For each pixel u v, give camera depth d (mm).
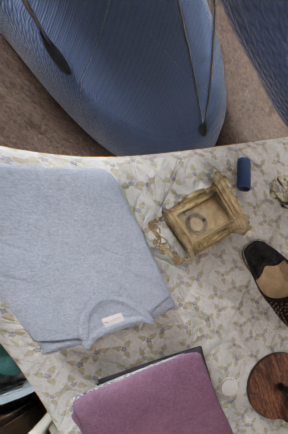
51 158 524
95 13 855
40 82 958
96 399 492
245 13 298
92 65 847
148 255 528
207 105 861
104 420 496
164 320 600
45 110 958
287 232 697
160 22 903
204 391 564
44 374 531
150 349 594
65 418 550
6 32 856
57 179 474
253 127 1197
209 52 951
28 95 950
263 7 290
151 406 525
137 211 564
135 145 924
